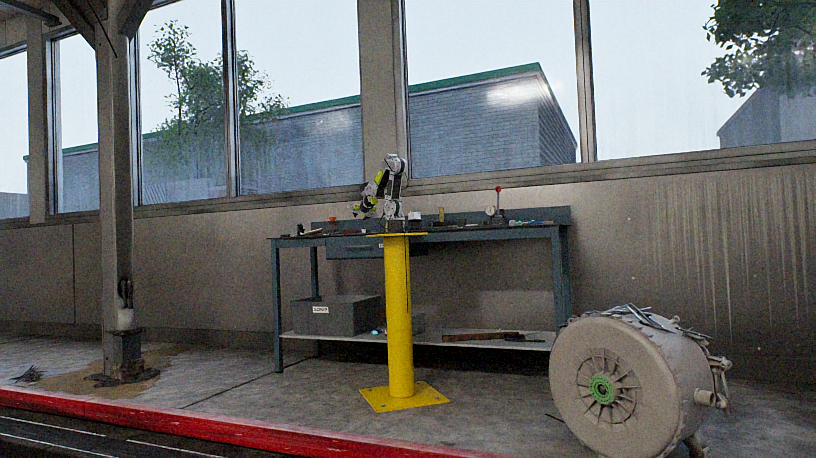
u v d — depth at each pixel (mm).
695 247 2836
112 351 3277
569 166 3126
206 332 4295
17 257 5529
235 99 4337
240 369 3375
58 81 5518
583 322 1841
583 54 3098
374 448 1710
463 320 3399
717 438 1944
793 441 1889
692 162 2840
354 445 1743
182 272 4489
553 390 1959
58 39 5386
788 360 2613
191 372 3346
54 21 5172
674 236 2880
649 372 1633
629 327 1702
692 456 1774
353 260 3759
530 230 2583
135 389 2983
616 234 3008
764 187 2705
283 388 2877
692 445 1773
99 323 4950
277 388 2882
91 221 5012
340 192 3818
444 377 2973
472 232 2711
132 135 4790
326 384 2925
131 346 3268
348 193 3775
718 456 1789
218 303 4309
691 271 2843
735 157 2755
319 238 3119
